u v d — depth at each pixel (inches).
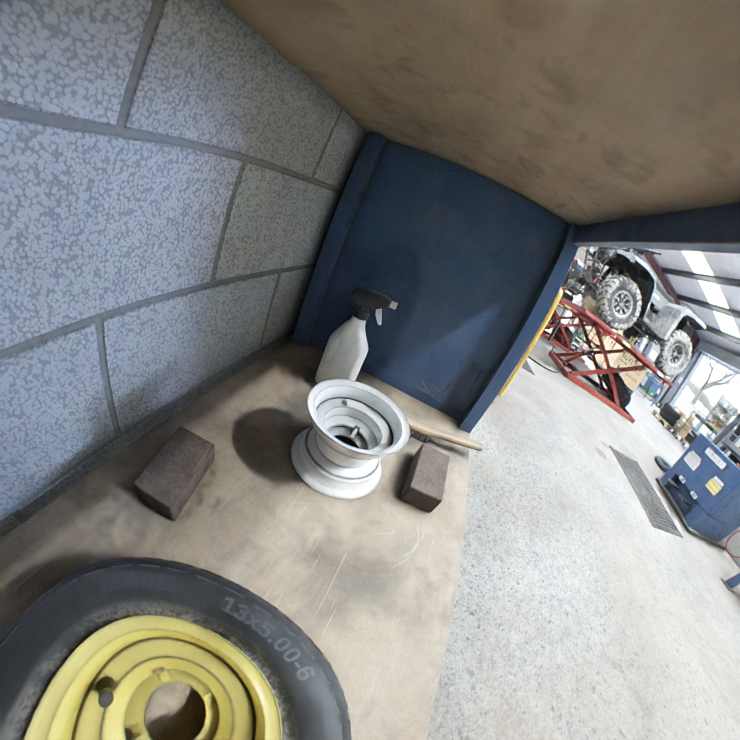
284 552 13.36
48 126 3.68
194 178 11.53
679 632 14.89
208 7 4.95
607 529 34.35
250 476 16.92
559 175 13.35
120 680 3.25
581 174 11.26
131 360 13.37
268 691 4.53
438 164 23.71
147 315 13.37
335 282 31.41
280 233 22.45
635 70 3.09
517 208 22.93
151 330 14.18
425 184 24.89
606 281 96.75
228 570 11.00
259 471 17.57
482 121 12.03
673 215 7.33
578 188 13.26
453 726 9.03
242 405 22.05
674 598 20.26
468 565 24.61
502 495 36.34
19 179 3.73
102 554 7.81
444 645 10.27
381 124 19.74
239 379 24.51
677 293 258.83
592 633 16.46
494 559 25.91
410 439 26.60
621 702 9.08
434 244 26.87
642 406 197.98
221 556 11.51
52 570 5.59
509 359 26.90
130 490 11.68
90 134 5.13
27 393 6.69
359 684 7.55
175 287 14.67
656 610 18.54
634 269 97.50
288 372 28.39
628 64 3.08
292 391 26.17
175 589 6.14
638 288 89.79
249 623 6.32
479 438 47.49
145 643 4.56
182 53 5.82
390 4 4.77
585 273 116.22
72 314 8.30
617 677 11.32
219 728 3.47
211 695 4.50
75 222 6.61
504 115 10.10
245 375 25.31
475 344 29.05
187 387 20.14
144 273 11.85
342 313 32.44
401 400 31.88
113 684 2.99
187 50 5.88
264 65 9.67
